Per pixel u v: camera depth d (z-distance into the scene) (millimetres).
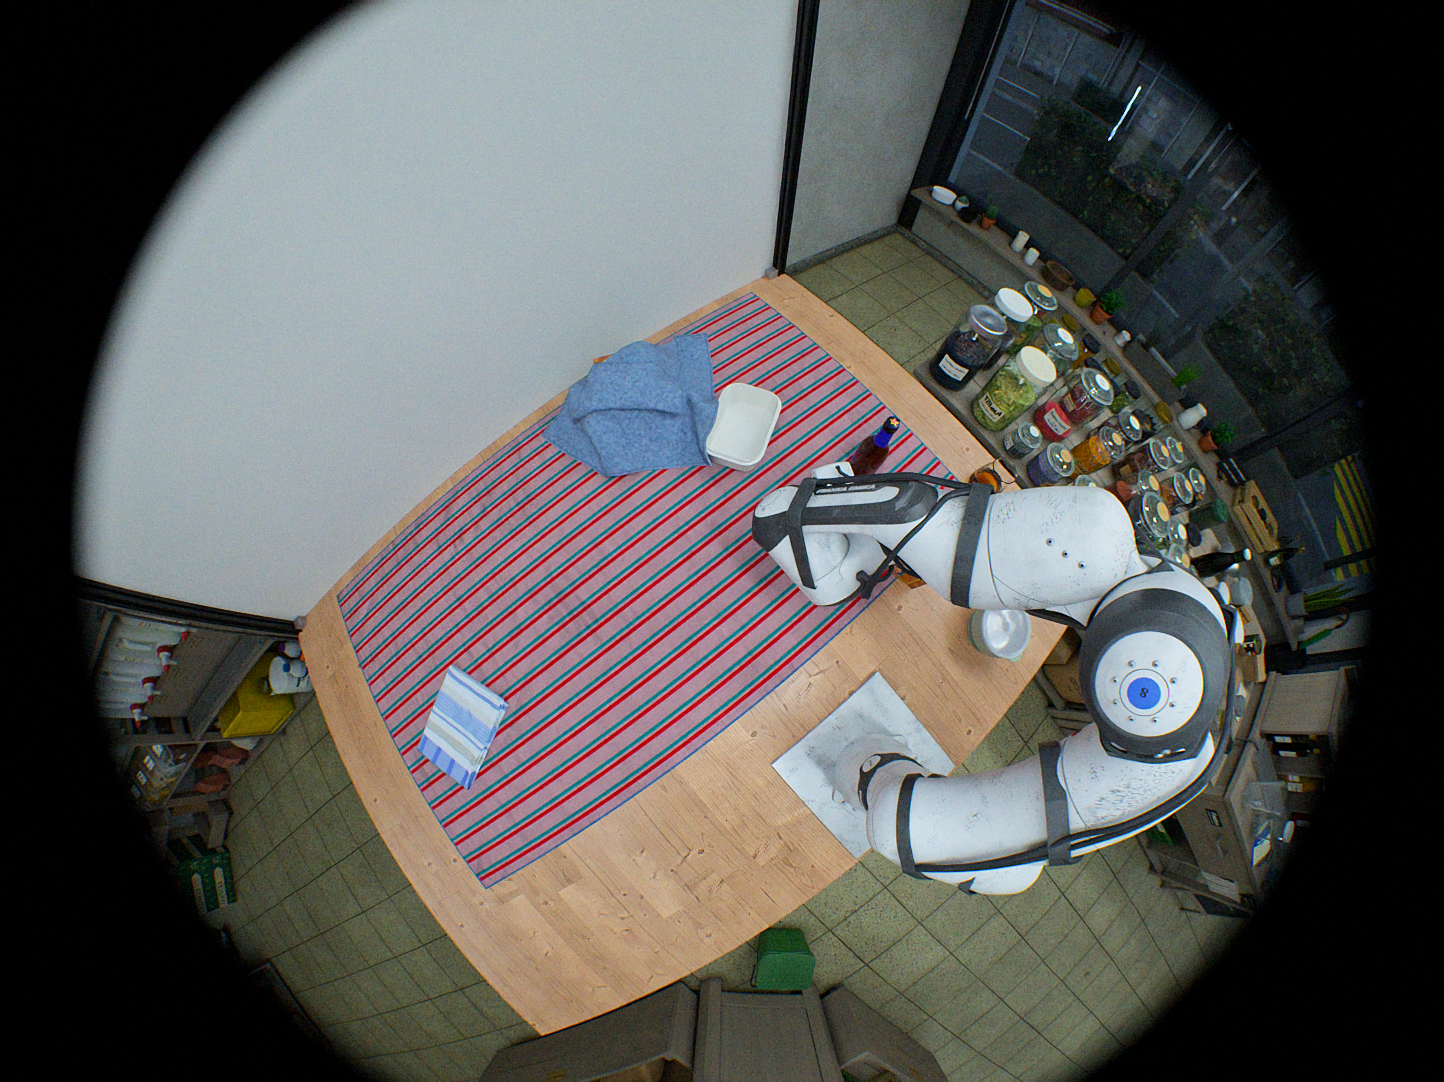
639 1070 671
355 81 182
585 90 379
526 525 827
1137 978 826
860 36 877
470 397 742
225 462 385
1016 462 925
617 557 806
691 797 671
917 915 1173
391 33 159
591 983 533
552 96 362
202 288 211
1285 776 507
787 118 604
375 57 173
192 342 239
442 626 761
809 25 391
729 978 1107
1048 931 1066
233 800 1164
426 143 313
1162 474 925
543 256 601
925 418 902
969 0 739
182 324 212
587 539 817
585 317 790
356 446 604
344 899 1093
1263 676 640
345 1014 792
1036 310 847
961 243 1991
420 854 606
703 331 978
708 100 494
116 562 242
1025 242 1603
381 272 417
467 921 563
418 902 1148
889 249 2243
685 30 352
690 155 588
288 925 953
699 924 588
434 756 662
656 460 861
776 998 991
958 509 323
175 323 202
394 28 156
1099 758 208
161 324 183
